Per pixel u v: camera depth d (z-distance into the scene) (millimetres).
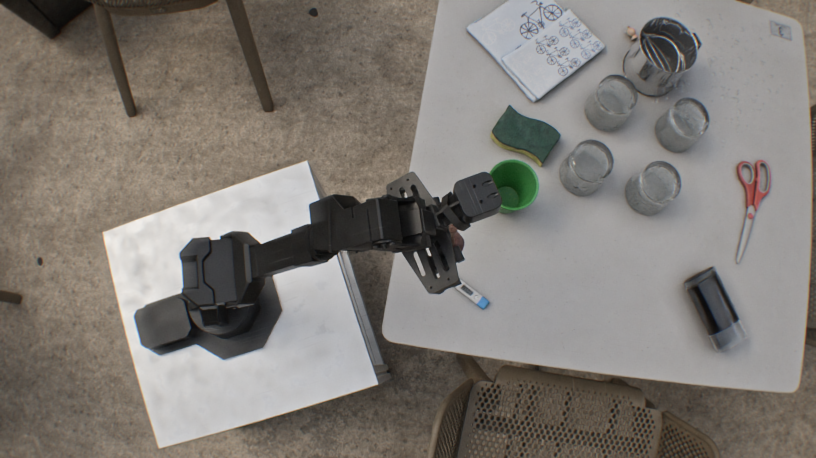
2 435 1798
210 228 1346
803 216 1146
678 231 1146
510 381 1383
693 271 1131
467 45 1225
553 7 1230
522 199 1132
